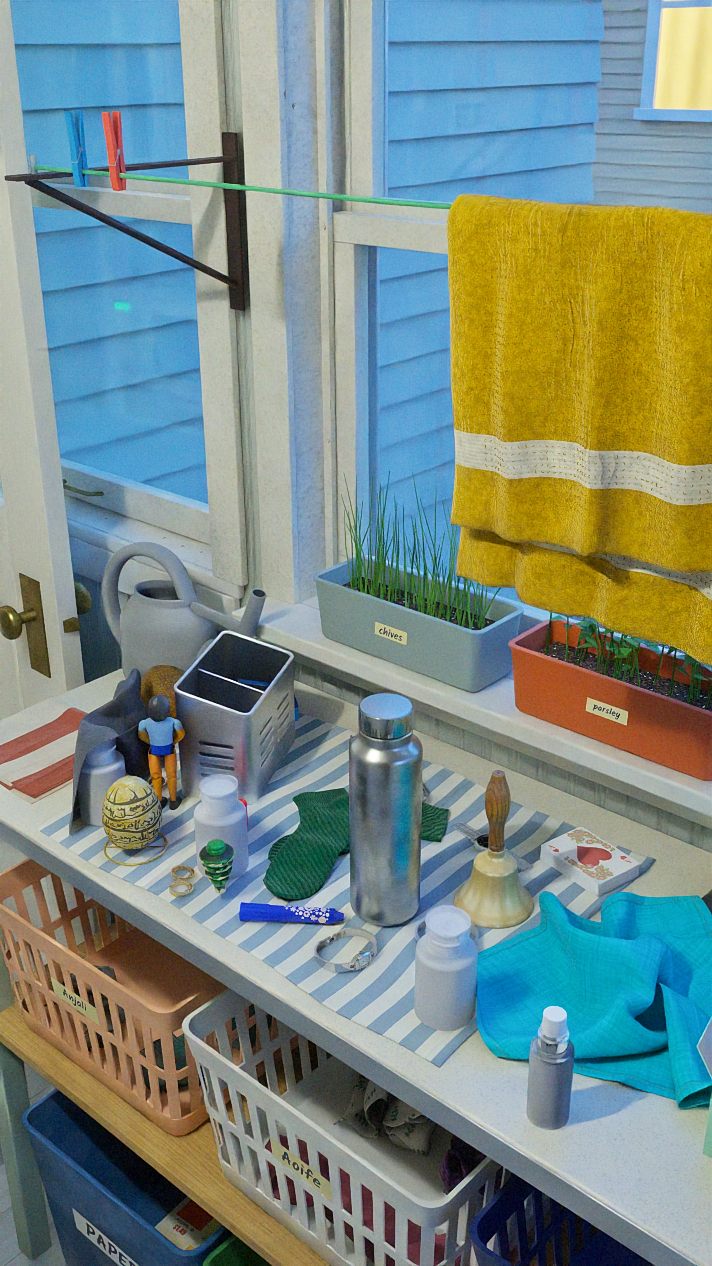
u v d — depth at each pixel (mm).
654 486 940
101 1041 1680
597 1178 989
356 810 1225
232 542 1753
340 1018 1155
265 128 1469
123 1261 1761
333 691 1731
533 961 1219
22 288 1655
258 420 1637
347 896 1320
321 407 1643
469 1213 1251
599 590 1027
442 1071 1094
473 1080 1085
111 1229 1744
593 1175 992
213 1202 1465
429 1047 1119
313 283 1569
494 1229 1195
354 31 1478
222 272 1594
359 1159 1234
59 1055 1682
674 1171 995
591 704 1347
